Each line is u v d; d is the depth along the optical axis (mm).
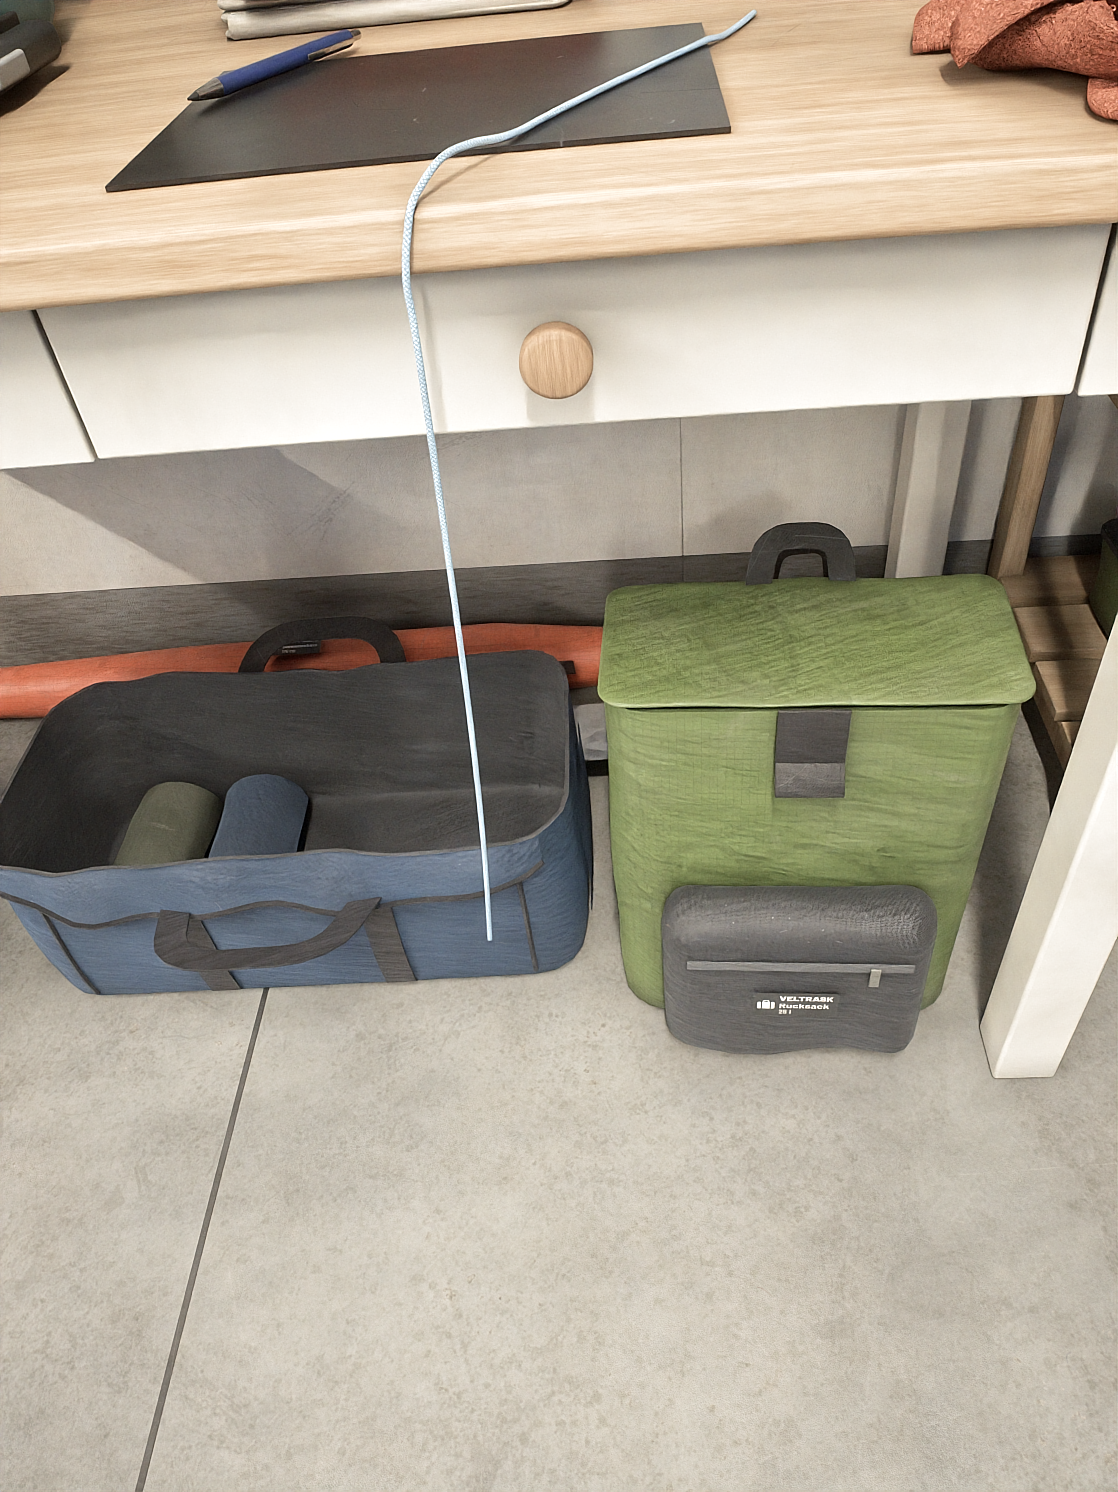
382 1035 1060
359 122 526
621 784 843
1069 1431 770
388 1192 947
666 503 1323
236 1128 1003
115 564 1414
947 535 1235
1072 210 426
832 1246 880
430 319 508
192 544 1388
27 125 606
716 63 556
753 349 513
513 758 1234
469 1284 885
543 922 1031
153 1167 983
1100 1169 902
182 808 1197
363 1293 887
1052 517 1316
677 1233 899
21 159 553
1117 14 473
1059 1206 884
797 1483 765
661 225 437
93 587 1442
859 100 487
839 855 858
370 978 1085
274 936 1024
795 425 1244
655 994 1026
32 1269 925
